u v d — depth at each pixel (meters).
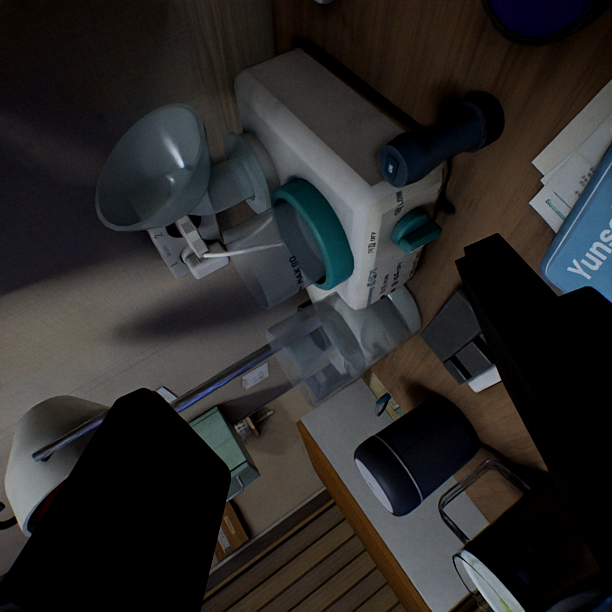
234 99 0.396
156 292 0.554
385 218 0.245
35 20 0.268
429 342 0.338
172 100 0.362
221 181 0.468
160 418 0.081
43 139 0.326
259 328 0.830
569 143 0.186
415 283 0.369
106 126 0.346
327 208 0.264
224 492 0.090
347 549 2.346
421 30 0.225
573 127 0.181
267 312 0.795
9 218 0.359
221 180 0.467
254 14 0.345
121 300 0.526
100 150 0.359
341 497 1.595
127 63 0.318
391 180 0.211
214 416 1.014
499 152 0.222
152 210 0.395
